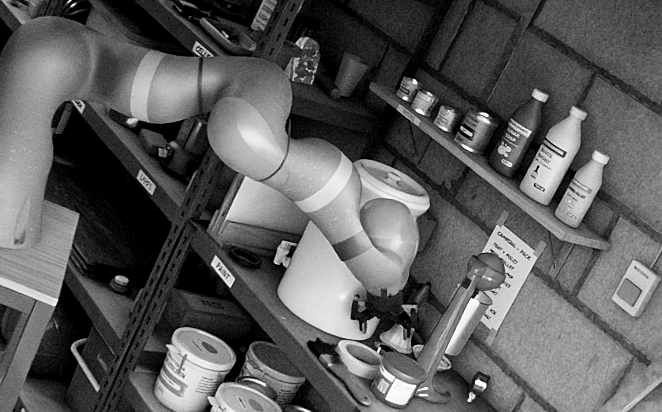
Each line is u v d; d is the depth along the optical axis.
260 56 2.988
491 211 3.023
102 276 3.470
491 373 2.936
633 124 2.777
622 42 2.836
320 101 3.170
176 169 3.299
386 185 2.788
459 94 3.164
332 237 2.535
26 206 2.507
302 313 2.839
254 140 2.360
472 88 3.136
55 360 3.653
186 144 3.327
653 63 2.766
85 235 3.570
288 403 3.276
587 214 2.823
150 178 3.232
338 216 2.507
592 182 2.697
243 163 2.380
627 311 2.672
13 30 3.958
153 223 3.911
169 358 3.106
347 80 3.327
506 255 2.964
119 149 3.364
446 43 3.227
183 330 3.162
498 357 2.930
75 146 4.223
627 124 2.788
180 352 3.070
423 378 2.643
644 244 2.703
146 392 3.128
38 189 2.520
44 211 2.749
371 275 2.565
